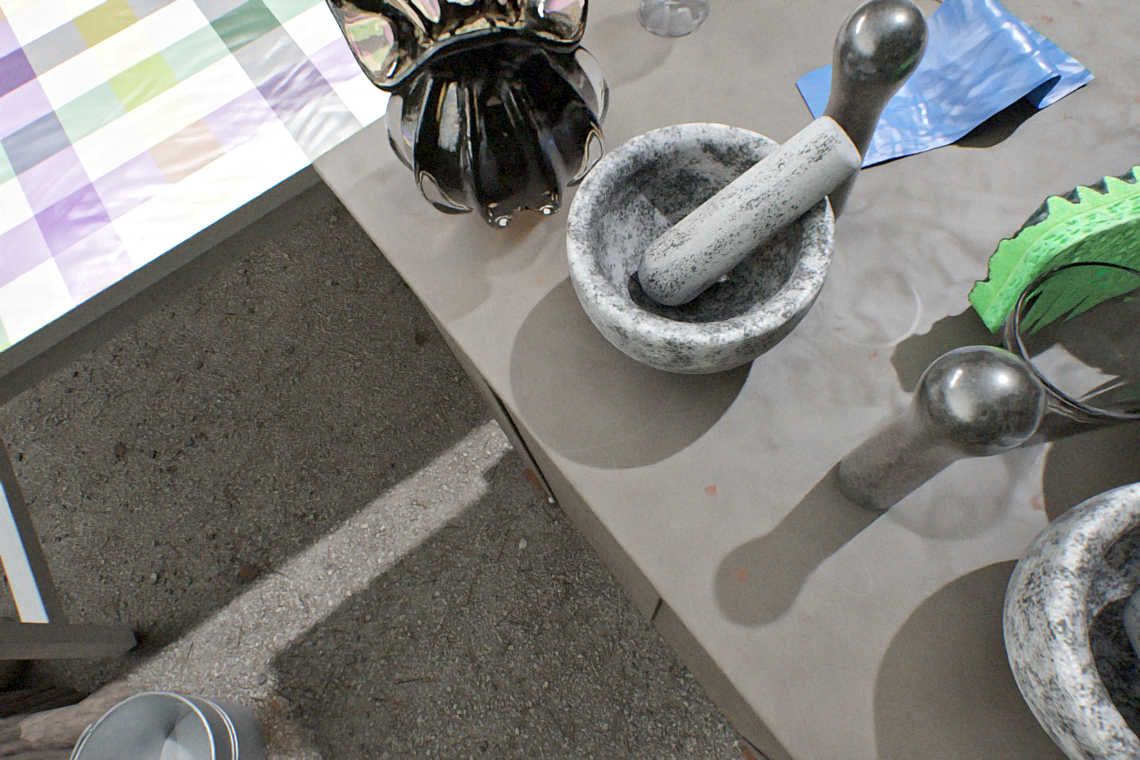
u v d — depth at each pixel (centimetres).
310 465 146.0
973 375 25.1
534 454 77.5
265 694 128.8
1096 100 48.0
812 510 39.2
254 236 74.7
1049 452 39.0
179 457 150.1
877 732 34.6
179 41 80.3
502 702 123.7
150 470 149.7
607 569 130.9
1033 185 45.9
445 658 127.8
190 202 70.3
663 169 40.2
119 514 146.4
